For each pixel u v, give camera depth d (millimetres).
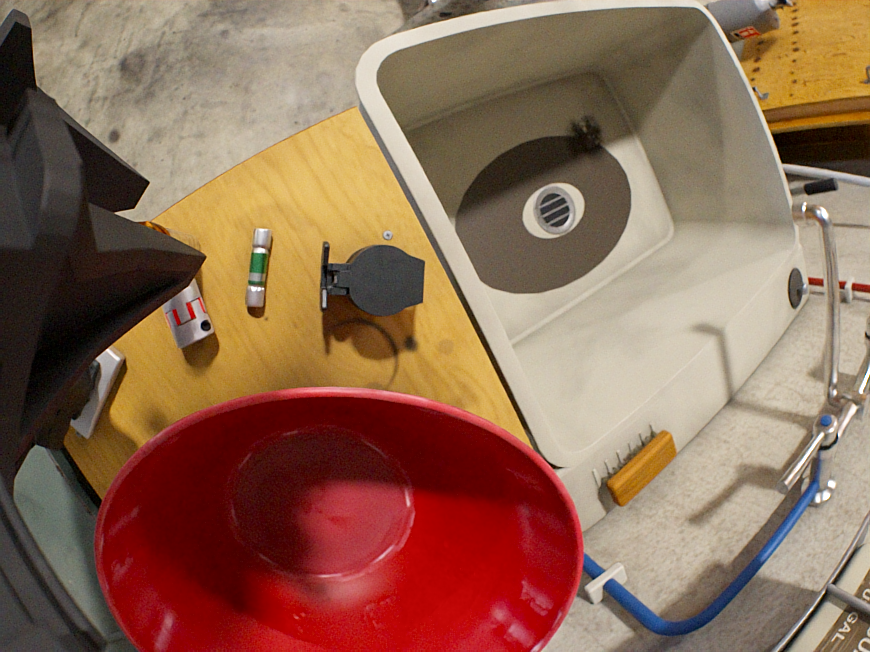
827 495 283
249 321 304
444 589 321
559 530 240
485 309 397
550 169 740
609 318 681
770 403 474
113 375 264
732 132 570
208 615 244
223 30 972
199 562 266
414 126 663
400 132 354
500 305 747
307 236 308
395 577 344
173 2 887
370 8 1091
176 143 1003
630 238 809
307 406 291
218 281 293
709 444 491
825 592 132
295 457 321
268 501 319
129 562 185
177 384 293
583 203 768
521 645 251
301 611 310
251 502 315
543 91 717
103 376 260
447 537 335
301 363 319
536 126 722
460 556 324
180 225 279
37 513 248
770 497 352
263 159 290
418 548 348
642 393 486
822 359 460
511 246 738
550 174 741
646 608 309
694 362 489
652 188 813
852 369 396
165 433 157
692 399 497
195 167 1035
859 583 115
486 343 449
